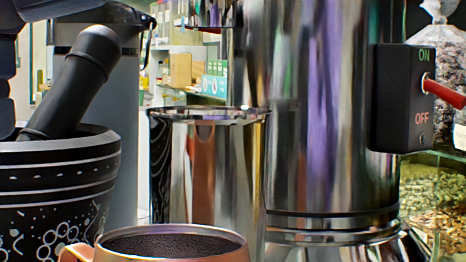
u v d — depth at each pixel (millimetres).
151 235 447
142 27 712
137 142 717
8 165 476
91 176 517
